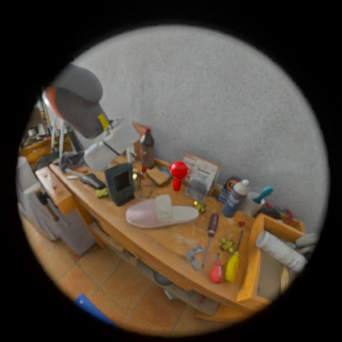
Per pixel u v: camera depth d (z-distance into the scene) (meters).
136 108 0.715
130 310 0.738
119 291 0.834
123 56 0.572
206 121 0.562
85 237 0.992
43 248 0.932
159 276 0.605
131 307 0.757
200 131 0.600
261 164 0.526
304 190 0.460
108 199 0.490
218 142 0.583
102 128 0.340
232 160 0.589
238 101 0.454
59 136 1.210
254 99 0.420
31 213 0.617
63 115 0.270
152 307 0.779
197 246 0.384
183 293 0.602
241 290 0.272
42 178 0.525
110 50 0.581
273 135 0.445
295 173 0.454
